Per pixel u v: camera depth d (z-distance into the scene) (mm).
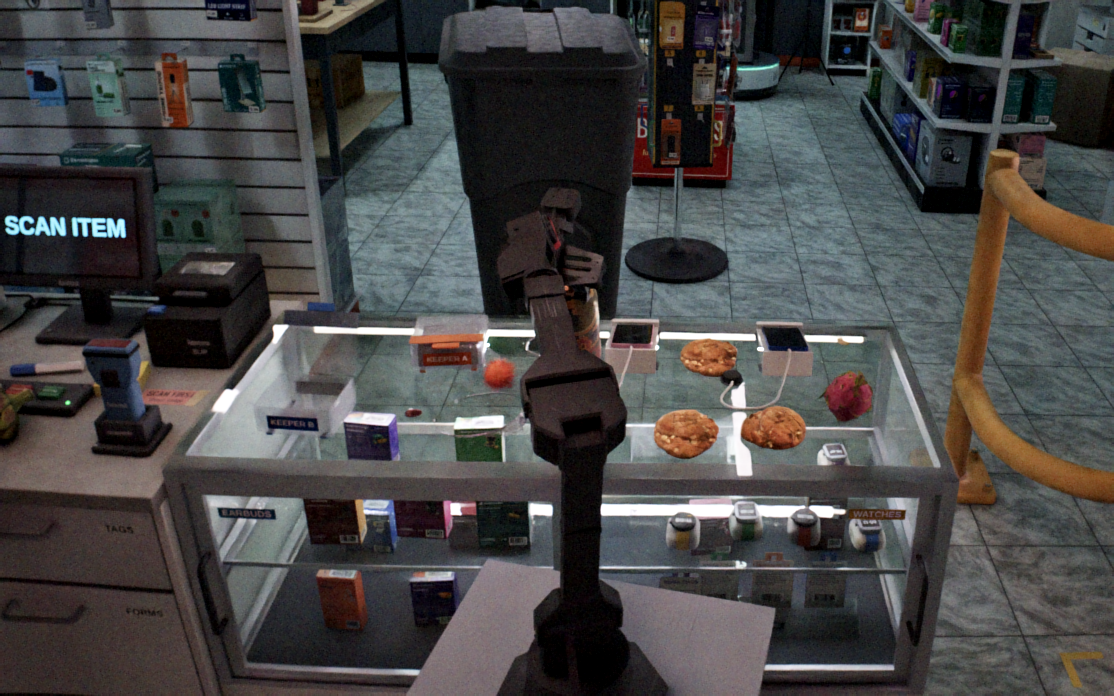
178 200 3001
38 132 3150
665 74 3944
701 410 3308
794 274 4356
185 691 1561
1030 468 2478
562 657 1139
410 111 6117
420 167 5424
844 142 6259
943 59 5318
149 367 1681
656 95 3972
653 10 3879
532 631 1302
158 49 3066
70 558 1443
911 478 1484
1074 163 6067
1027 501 2945
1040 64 4866
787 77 7830
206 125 3175
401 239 4506
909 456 3099
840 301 4127
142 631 1506
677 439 1504
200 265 1772
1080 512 2908
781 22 8059
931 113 5118
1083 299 4266
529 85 3054
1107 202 4874
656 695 1205
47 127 3156
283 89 3142
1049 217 2291
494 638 1287
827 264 4475
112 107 2988
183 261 1785
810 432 1991
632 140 3272
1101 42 7084
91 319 1817
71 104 3121
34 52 3042
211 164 3228
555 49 3083
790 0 7992
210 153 3213
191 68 3100
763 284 4244
